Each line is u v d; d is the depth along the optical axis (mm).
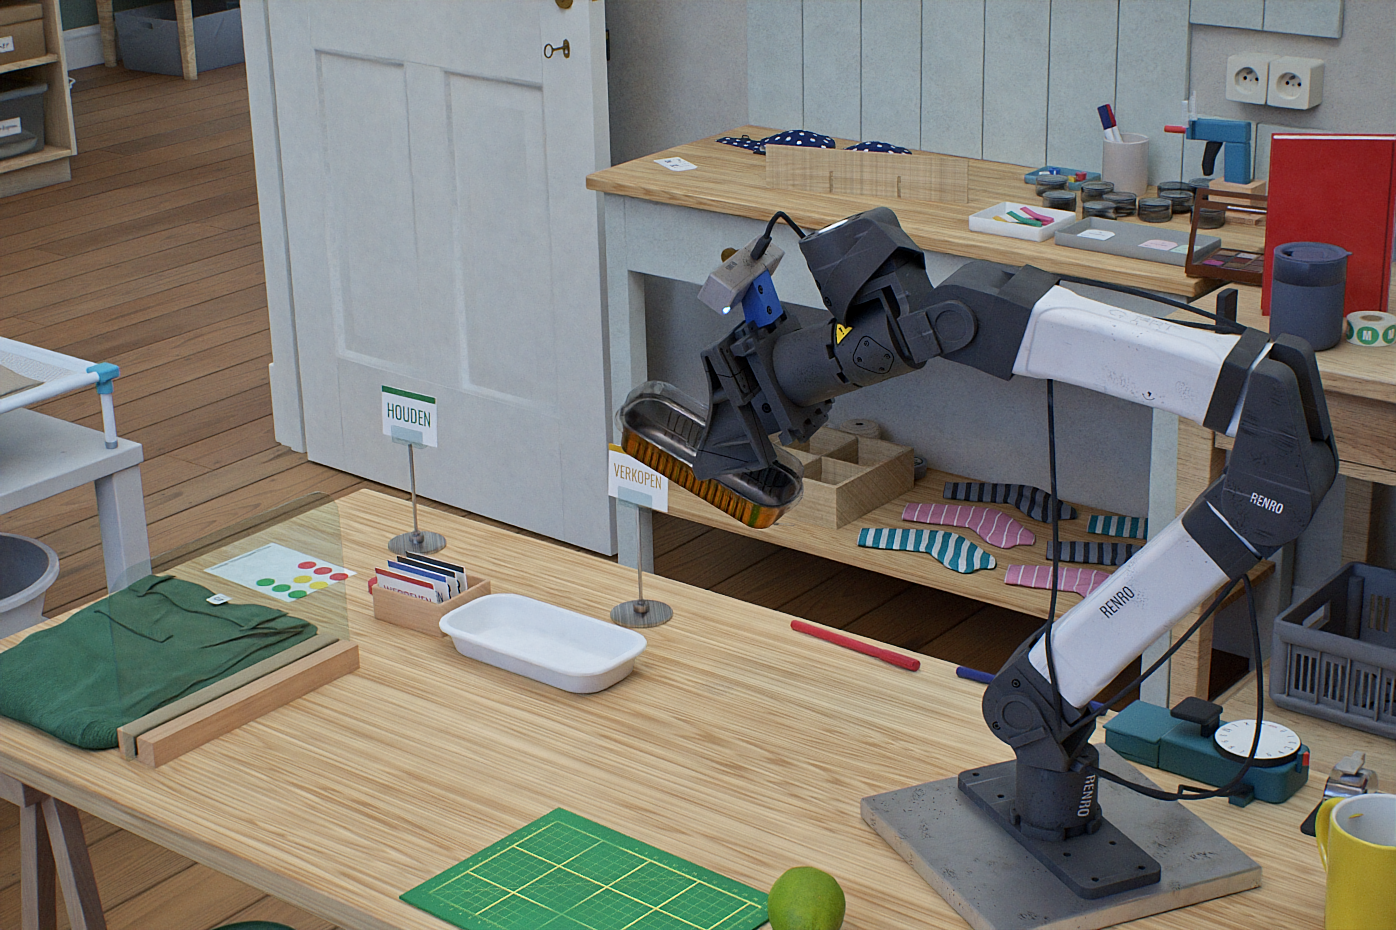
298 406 4897
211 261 6300
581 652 2223
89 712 2081
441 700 2144
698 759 2027
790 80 4158
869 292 1750
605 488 4323
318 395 4791
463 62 4246
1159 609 1738
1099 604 1757
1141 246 3383
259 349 5589
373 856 1890
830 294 1761
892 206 3699
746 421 1803
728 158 4015
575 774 2008
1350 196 3063
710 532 4483
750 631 2264
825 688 2147
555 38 4082
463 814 1949
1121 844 1823
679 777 1999
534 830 1916
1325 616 3421
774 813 1938
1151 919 1775
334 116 4526
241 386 5342
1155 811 1889
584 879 1843
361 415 4721
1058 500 4033
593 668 2128
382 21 4352
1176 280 3303
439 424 4574
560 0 4043
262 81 4671
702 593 2349
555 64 4100
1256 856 1856
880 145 3949
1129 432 3957
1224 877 1796
